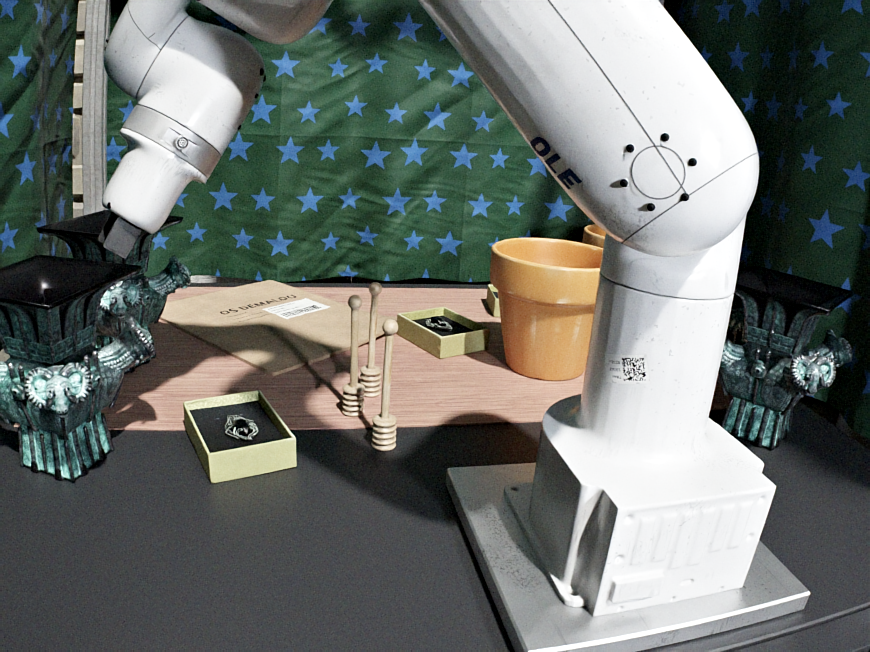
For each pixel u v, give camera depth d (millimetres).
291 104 930
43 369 393
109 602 343
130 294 586
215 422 534
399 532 445
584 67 242
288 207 973
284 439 502
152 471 484
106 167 888
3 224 654
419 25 945
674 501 336
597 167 254
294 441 505
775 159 774
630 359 364
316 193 987
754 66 806
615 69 238
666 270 344
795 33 700
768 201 795
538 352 695
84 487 449
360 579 395
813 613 368
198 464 502
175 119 441
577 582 368
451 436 583
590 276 650
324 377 679
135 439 526
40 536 387
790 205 721
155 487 464
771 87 771
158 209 451
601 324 380
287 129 939
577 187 267
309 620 356
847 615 369
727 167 242
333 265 1045
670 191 246
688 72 237
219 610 353
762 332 576
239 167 961
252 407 564
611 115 243
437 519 463
